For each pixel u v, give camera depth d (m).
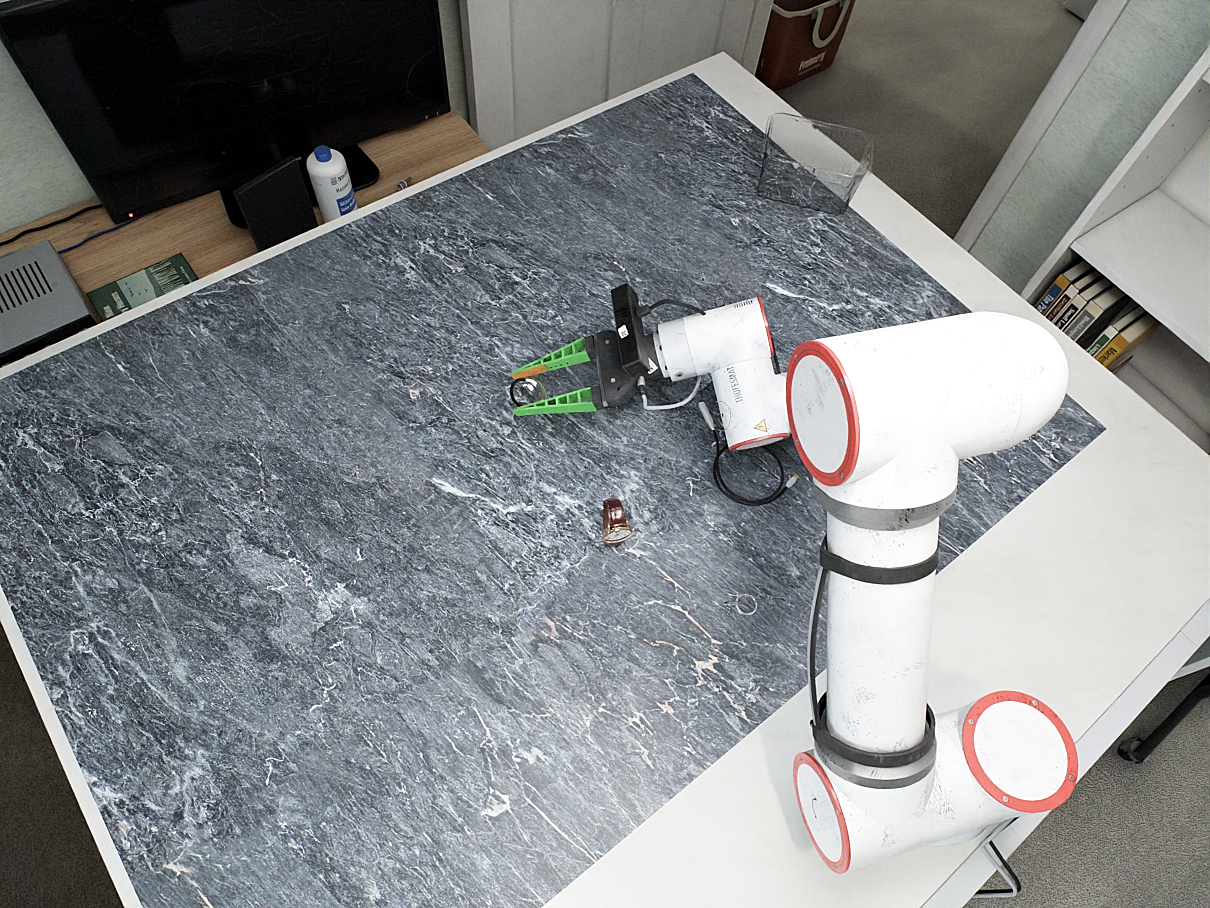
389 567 1.048
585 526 1.098
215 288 1.247
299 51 1.483
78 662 0.959
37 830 1.572
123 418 1.124
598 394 1.054
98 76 1.326
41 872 1.538
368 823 0.899
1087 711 1.025
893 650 0.685
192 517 1.061
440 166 1.783
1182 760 1.814
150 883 0.854
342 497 1.091
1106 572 1.125
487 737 0.955
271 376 1.176
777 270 1.354
